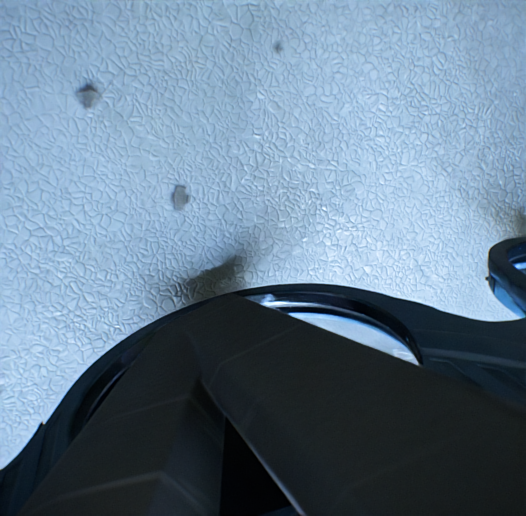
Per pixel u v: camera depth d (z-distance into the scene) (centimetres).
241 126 8.3
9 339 8.3
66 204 7.9
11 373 8.4
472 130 9.5
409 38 8.7
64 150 7.7
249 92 8.2
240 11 7.8
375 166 9.2
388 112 9.0
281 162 8.7
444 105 9.2
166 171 8.2
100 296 8.5
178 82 7.8
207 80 8.0
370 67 8.6
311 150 8.8
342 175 9.1
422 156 9.4
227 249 8.9
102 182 8.0
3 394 8.5
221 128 8.2
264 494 5.8
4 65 7.1
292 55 8.2
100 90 7.6
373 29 8.5
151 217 8.3
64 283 8.2
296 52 8.2
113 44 7.4
